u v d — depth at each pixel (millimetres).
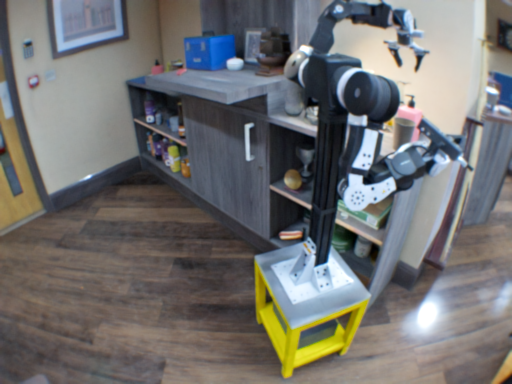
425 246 1368
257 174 1547
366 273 1437
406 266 1492
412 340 1237
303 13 1215
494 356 998
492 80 3439
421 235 1369
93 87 2233
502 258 1578
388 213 1207
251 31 1608
